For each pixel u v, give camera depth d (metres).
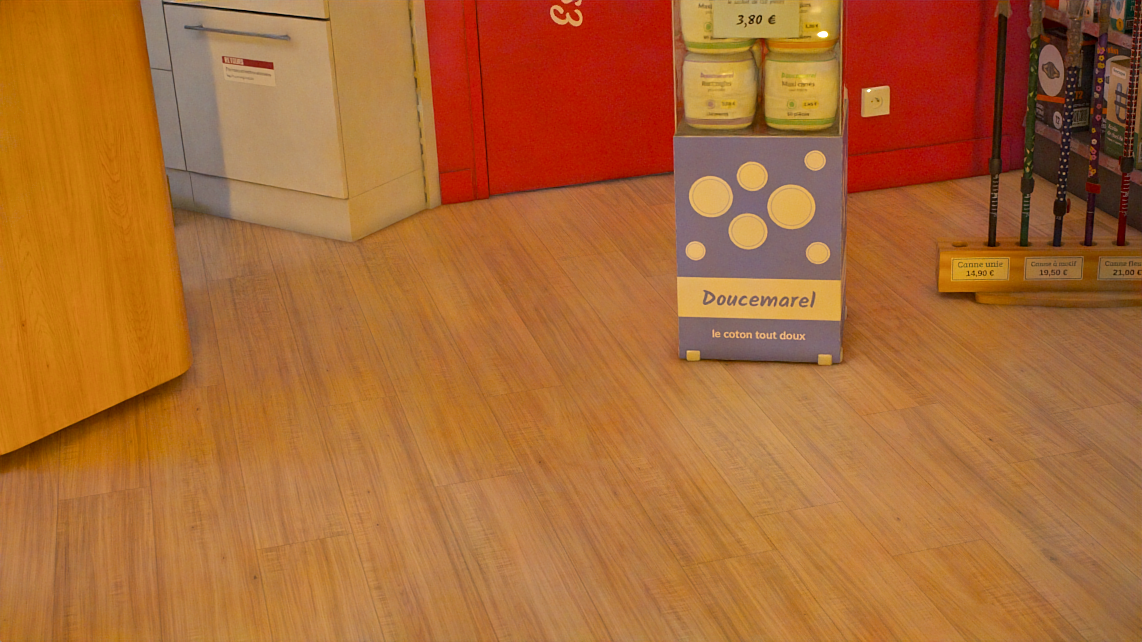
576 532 3.196
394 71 4.813
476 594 3.009
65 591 3.090
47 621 2.997
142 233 3.722
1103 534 3.092
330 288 4.464
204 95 4.909
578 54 5.017
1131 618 2.833
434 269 4.558
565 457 3.487
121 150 3.632
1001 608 2.881
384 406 3.763
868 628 2.845
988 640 2.794
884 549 3.082
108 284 3.676
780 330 3.839
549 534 3.195
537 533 3.200
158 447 3.627
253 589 3.063
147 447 3.630
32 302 3.529
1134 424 3.496
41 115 3.455
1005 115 5.025
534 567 3.085
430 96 4.941
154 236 3.751
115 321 3.712
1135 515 3.150
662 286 4.357
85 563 3.181
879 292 4.243
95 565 3.172
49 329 3.576
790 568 3.037
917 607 2.897
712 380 3.804
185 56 4.897
